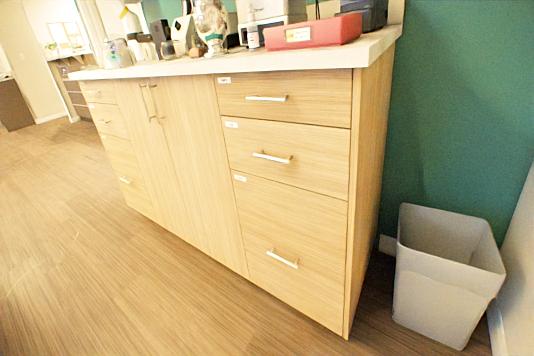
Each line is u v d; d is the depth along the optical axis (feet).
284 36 1.969
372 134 2.362
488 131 2.766
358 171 1.986
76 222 6.338
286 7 2.481
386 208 3.882
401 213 3.286
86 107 15.145
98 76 3.928
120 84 3.784
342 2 2.530
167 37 3.566
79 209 6.869
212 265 4.496
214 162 3.050
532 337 2.126
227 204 3.236
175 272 4.479
